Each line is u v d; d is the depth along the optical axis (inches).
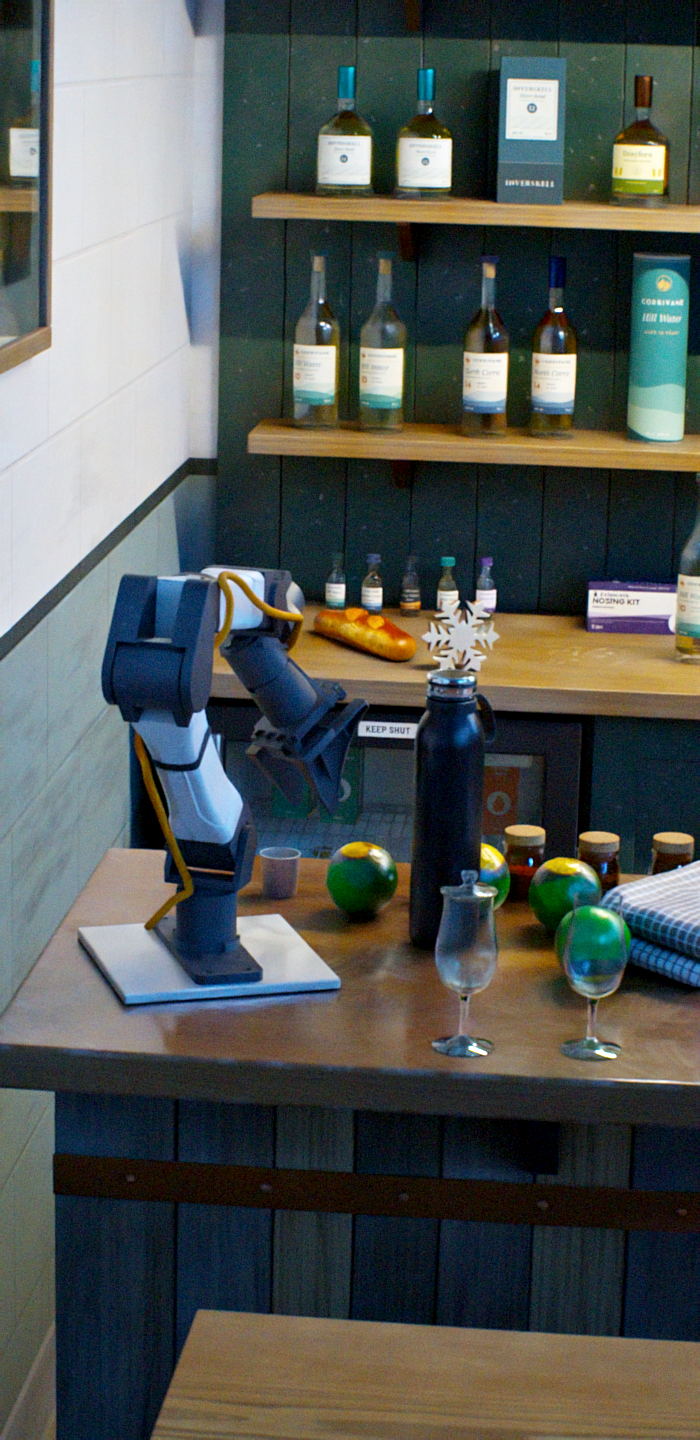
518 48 185.75
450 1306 115.30
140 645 107.35
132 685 106.86
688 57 184.64
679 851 124.25
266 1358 78.48
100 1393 117.99
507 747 172.71
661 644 184.09
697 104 185.24
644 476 190.97
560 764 172.57
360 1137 114.21
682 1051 107.10
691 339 188.64
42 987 112.75
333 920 122.05
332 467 193.20
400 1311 115.67
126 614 107.60
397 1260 115.20
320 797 119.23
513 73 180.15
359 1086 105.07
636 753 173.31
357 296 190.50
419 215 180.61
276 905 123.95
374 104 187.60
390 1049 106.78
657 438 184.50
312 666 175.51
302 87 187.88
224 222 190.41
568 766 172.54
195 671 106.53
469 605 174.10
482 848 122.53
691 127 185.63
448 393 191.24
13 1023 108.62
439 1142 113.90
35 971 114.63
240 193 189.87
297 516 194.20
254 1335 79.87
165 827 112.30
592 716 173.92
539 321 189.51
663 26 184.38
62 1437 118.64
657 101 185.49
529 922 122.32
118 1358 117.54
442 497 192.81
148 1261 116.42
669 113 185.57
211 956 114.33
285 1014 110.33
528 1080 104.33
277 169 189.25
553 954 118.14
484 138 187.29
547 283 188.91
